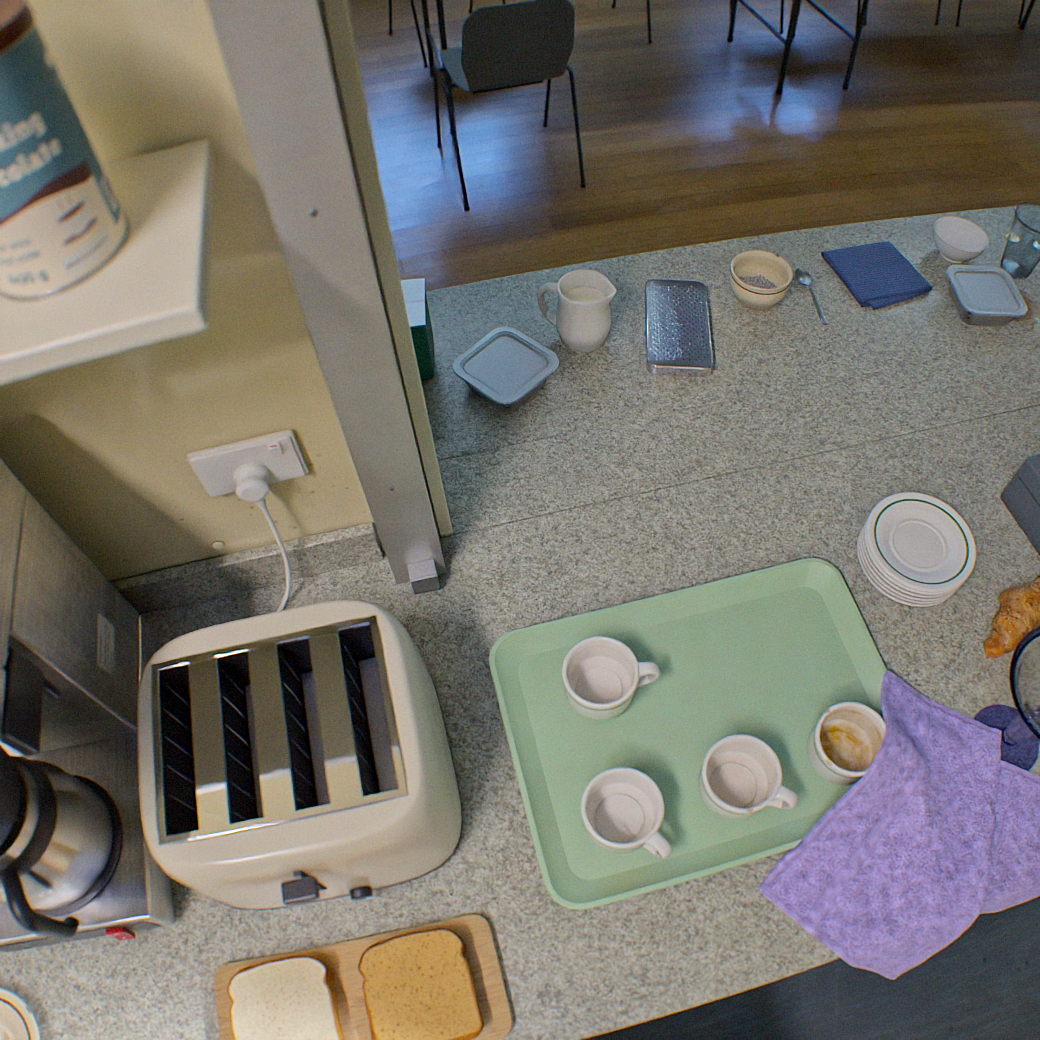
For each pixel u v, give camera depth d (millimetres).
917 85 3441
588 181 2970
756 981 758
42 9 436
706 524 1059
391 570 1032
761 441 1132
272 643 769
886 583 964
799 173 3000
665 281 1285
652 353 1197
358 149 587
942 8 3974
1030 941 1524
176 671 767
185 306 437
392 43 3709
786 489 1087
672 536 1050
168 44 479
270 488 895
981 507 1064
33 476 774
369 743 799
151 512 873
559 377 1205
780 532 1050
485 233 2805
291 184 537
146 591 962
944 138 3178
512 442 1140
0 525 638
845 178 2985
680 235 2779
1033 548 1026
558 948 784
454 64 2677
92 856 726
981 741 871
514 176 2999
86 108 497
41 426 723
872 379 1194
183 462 822
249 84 468
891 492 1080
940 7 3981
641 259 1351
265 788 692
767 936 783
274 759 707
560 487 1096
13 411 697
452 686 946
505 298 1303
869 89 3402
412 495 875
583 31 3719
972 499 1071
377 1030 711
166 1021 739
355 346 680
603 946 784
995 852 810
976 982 1488
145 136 528
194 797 761
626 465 1114
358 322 659
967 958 1516
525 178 2990
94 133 514
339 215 569
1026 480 1005
